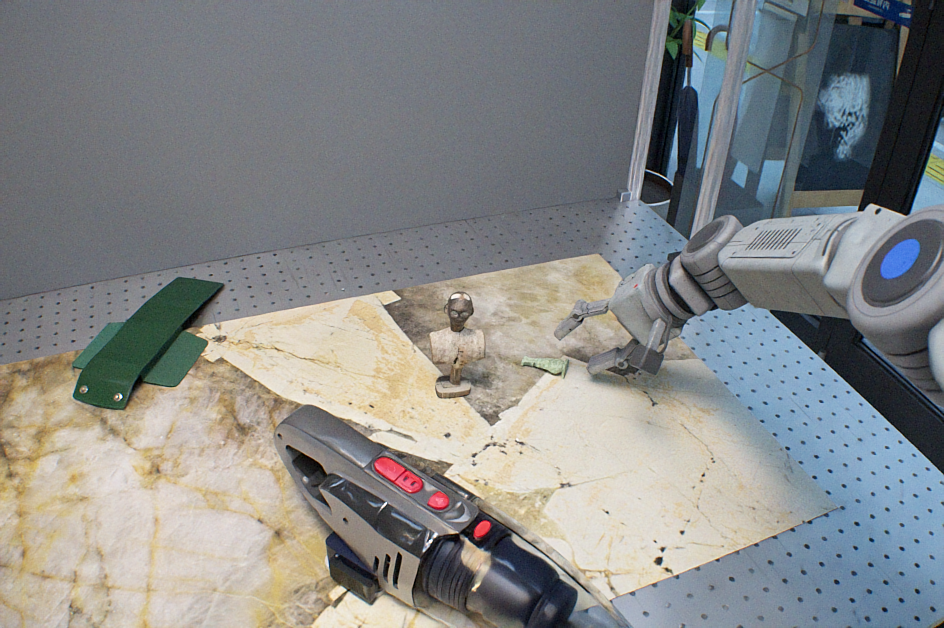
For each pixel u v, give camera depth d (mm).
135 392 898
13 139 923
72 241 1035
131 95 959
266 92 1031
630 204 1354
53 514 739
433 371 961
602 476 832
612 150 1312
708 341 1040
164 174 1038
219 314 1036
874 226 522
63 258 1043
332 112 1086
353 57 1051
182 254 1116
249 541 736
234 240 1138
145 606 665
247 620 664
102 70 925
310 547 736
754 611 696
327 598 690
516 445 865
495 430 882
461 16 1076
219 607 672
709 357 1012
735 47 986
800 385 973
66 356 943
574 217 1303
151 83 961
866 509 802
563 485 819
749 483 830
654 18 1186
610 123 1279
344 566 684
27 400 872
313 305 1061
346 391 923
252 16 965
